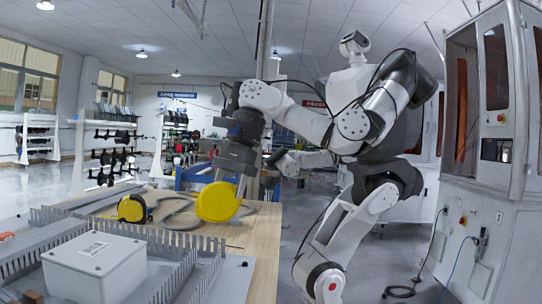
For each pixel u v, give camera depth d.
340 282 0.971
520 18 1.134
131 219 0.706
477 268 1.453
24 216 0.564
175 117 6.350
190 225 0.761
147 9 4.865
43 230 0.415
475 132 2.126
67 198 3.838
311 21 5.145
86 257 0.329
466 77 2.118
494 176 1.419
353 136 0.725
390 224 4.117
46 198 3.633
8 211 2.756
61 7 4.320
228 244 0.654
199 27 4.092
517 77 1.195
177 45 7.335
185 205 0.927
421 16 4.045
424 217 3.673
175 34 6.409
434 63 6.342
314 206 5.076
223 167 0.802
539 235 1.210
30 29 5.201
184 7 3.351
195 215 0.859
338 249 1.014
